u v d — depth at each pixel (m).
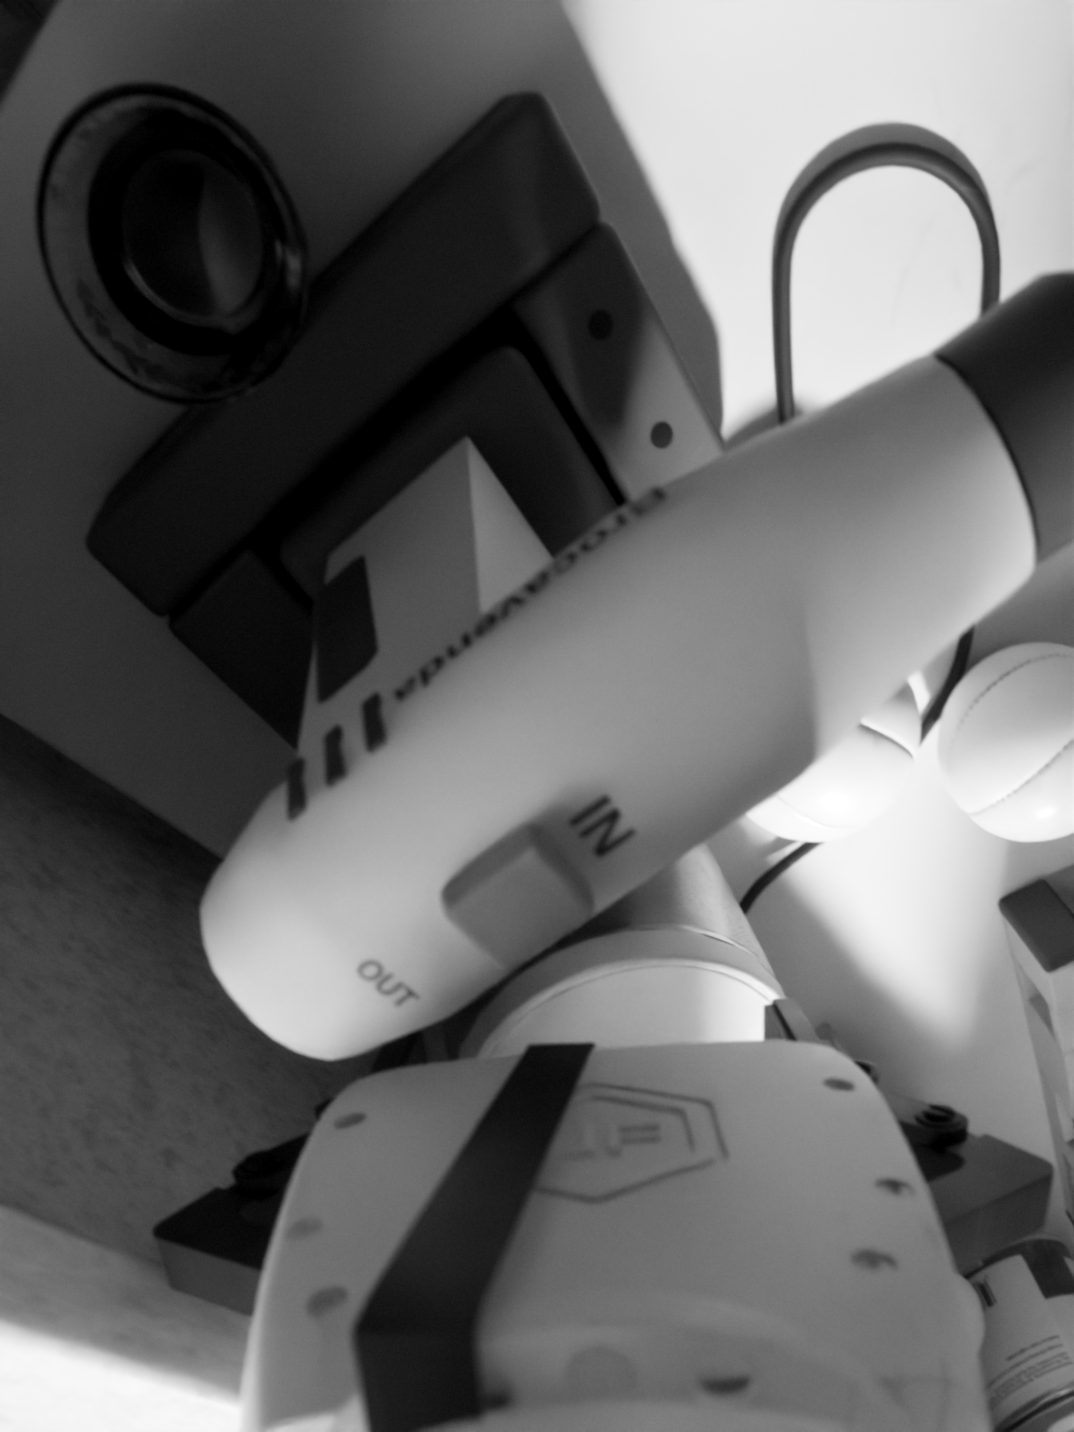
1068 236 0.227
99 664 0.266
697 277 0.222
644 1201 0.133
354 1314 0.119
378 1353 0.096
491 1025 0.264
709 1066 0.174
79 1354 0.172
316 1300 0.124
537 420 0.203
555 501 0.218
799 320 0.234
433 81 0.183
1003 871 0.406
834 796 0.285
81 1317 0.174
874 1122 0.156
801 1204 0.133
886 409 0.115
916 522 0.118
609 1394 0.100
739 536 0.119
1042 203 0.220
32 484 0.226
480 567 0.165
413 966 0.151
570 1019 0.264
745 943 0.277
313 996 0.154
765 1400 0.101
